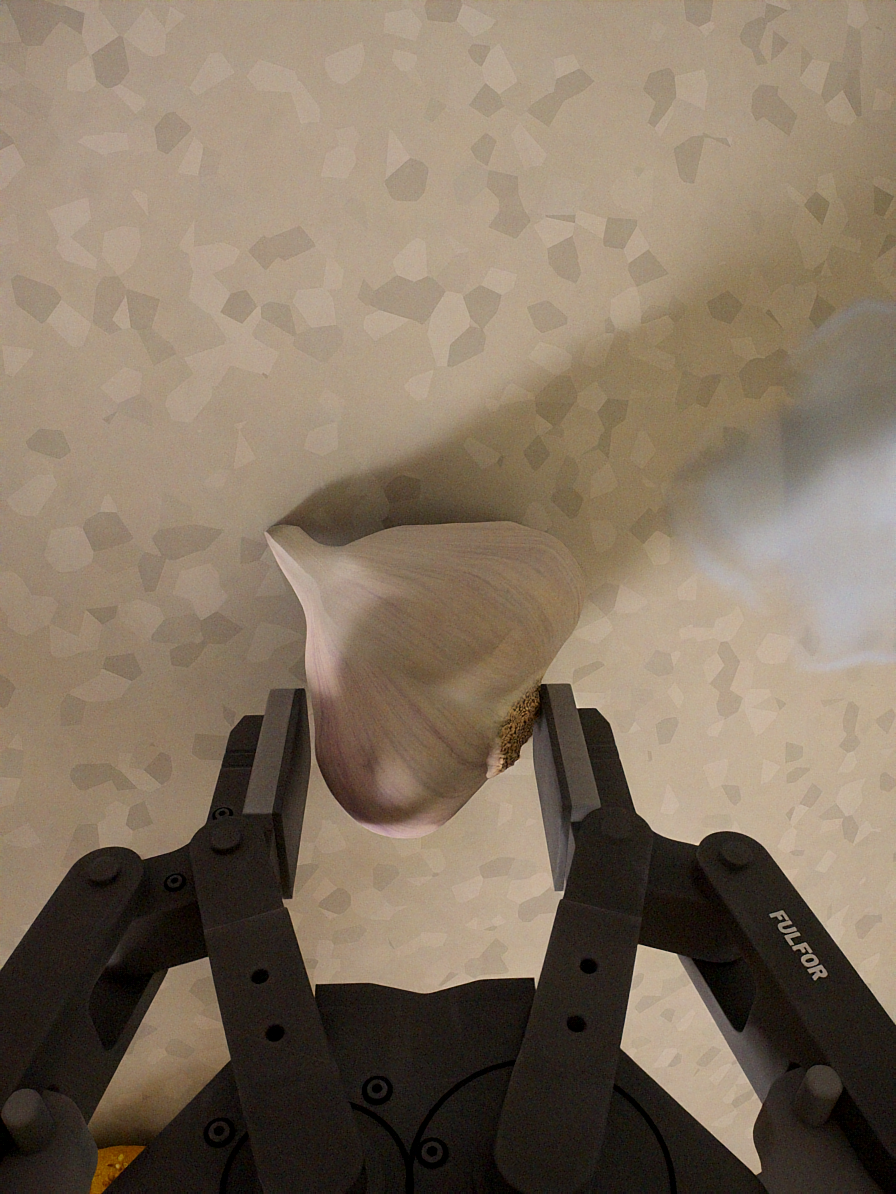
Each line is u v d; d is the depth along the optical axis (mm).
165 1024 228
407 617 159
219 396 184
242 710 207
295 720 174
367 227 181
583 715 183
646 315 202
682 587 226
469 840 234
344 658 165
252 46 166
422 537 178
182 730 205
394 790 161
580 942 125
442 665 159
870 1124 106
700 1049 281
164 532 190
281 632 203
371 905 232
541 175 187
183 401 183
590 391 204
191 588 195
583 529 214
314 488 195
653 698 234
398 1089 112
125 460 184
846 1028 118
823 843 266
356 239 181
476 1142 107
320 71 170
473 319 192
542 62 179
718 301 205
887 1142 104
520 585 162
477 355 195
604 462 210
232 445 188
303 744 183
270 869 142
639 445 211
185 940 145
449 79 176
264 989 118
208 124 168
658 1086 115
